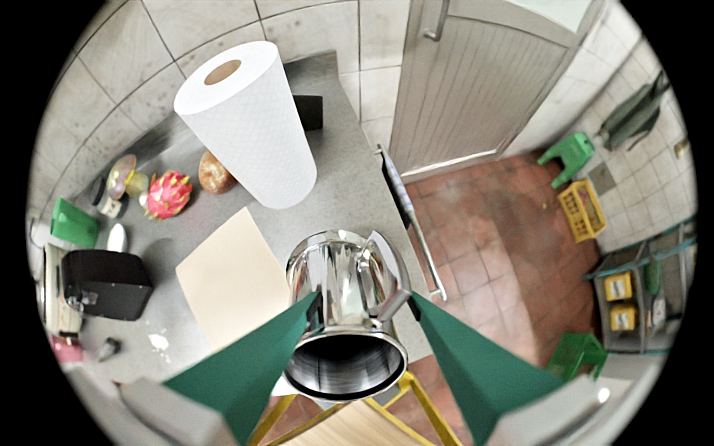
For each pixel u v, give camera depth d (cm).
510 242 114.2
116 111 24.4
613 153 79.9
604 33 26.7
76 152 20.9
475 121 86.2
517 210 121.2
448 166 120.8
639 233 66.4
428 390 88.2
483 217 119.7
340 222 34.9
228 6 21.7
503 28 39.8
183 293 30.4
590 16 22.8
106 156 30.9
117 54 14.3
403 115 70.1
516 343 93.6
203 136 17.4
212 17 22.1
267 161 23.8
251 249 33.3
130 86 22.7
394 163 99.5
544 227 117.0
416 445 20.7
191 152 41.0
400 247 33.5
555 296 101.0
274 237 34.1
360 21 34.8
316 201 36.2
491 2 30.7
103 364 20.4
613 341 69.8
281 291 31.2
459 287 106.7
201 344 27.5
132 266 27.2
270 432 77.2
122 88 21.4
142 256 32.4
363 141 40.3
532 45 45.3
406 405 85.5
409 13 34.5
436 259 112.1
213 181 33.2
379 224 34.8
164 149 41.2
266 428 38.9
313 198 36.4
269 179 26.9
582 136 94.0
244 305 30.0
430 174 123.6
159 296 29.8
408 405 85.5
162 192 29.4
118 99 22.6
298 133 26.1
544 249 111.9
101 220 35.5
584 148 90.3
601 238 106.8
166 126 36.0
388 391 69.1
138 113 29.6
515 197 124.4
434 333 7.6
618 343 69.0
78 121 16.2
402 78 53.6
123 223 35.1
